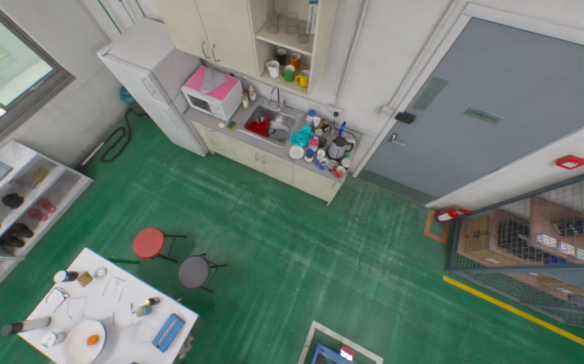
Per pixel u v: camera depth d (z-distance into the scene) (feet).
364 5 4.234
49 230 8.957
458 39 4.100
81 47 8.575
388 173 8.653
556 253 5.698
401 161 7.710
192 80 7.125
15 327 4.914
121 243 8.760
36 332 5.545
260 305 7.909
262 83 7.365
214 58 5.657
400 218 9.205
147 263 8.464
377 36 4.658
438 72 4.734
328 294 8.058
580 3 3.132
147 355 5.364
